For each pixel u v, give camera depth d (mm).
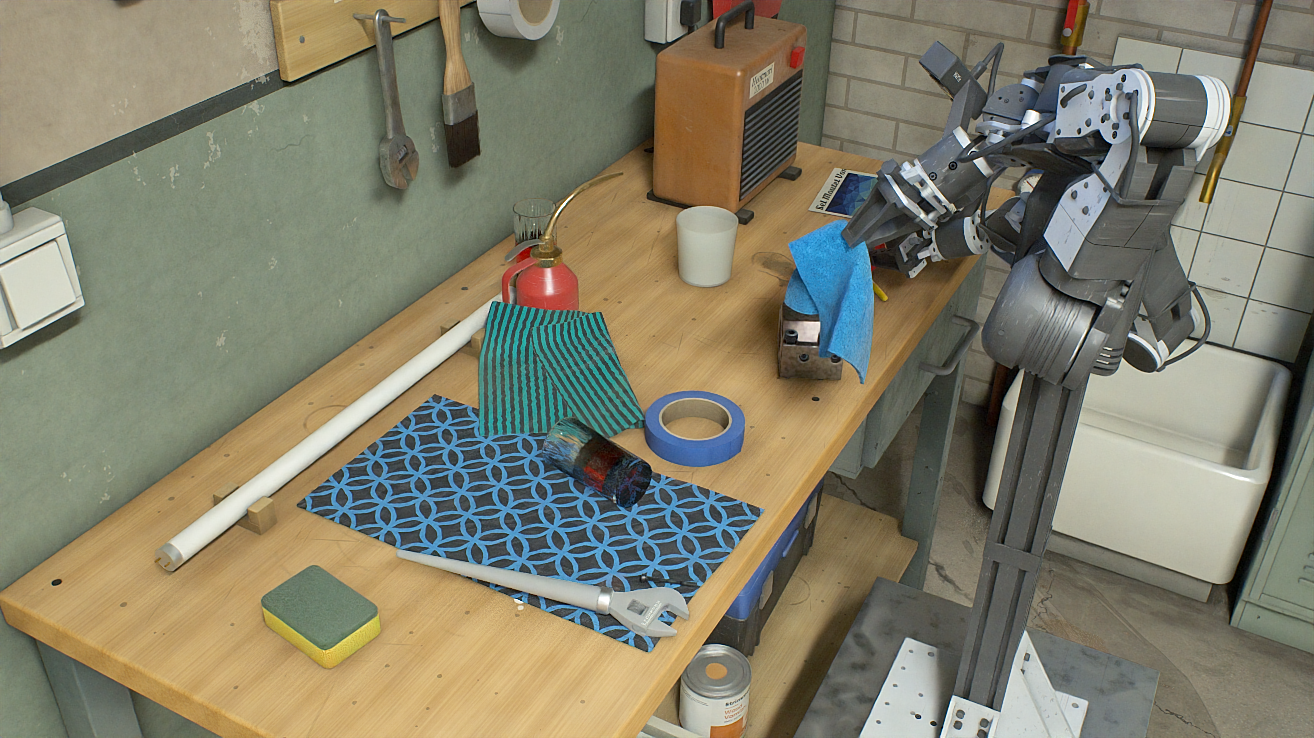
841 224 1264
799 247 1275
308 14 1331
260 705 1095
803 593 2235
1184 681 2353
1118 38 2500
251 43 1293
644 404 1488
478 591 1219
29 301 1083
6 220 1069
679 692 2037
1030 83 1186
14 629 1237
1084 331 1082
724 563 1261
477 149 1586
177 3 1196
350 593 1167
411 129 1567
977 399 3074
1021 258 1219
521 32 1569
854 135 2894
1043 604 2514
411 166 1480
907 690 1677
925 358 1812
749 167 1862
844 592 2240
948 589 2543
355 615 1144
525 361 1555
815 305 1319
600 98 1964
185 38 1216
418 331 1609
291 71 1332
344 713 1090
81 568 1232
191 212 1286
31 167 1107
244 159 1331
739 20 1922
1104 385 2843
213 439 1410
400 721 1084
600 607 1180
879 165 2072
